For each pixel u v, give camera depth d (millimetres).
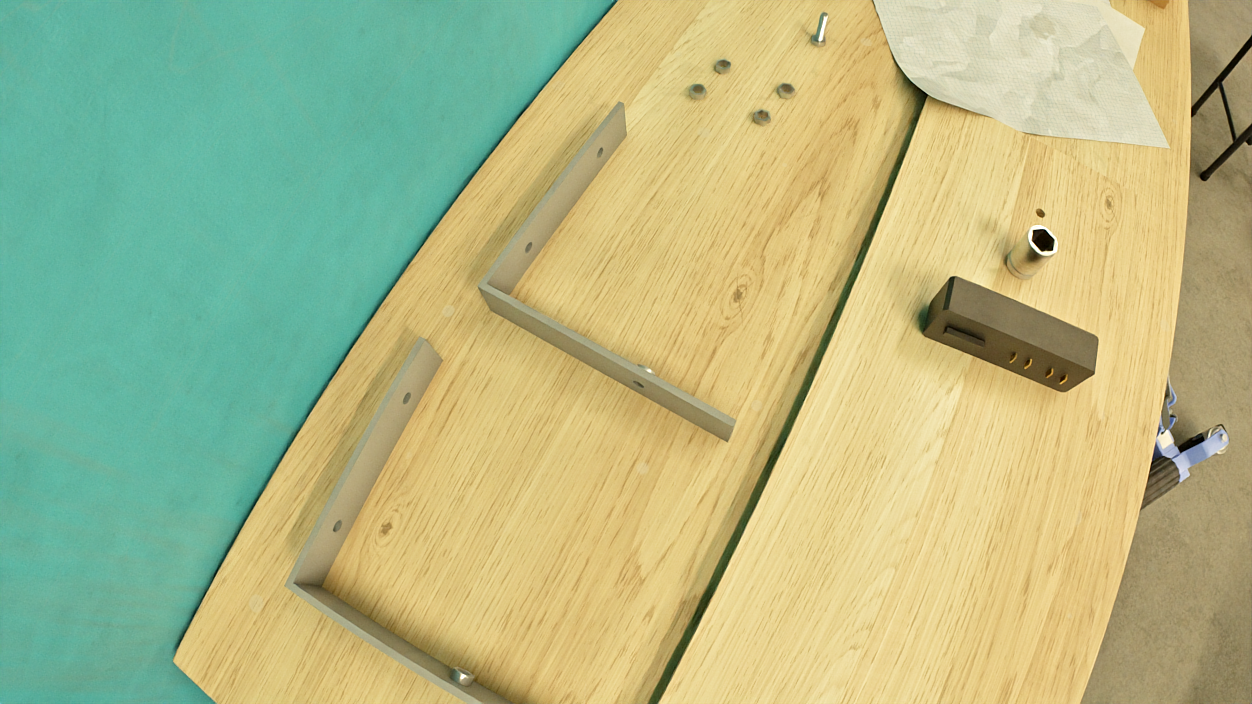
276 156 339
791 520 410
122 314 284
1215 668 1053
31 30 174
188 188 292
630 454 446
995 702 365
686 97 549
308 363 454
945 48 567
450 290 493
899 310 456
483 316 484
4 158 189
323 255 419
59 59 193
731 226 503
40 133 200
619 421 454
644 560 423
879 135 531
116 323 282
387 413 426
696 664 383
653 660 401
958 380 437
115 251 265
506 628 410
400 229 488
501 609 414
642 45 573
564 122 544
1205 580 1119
